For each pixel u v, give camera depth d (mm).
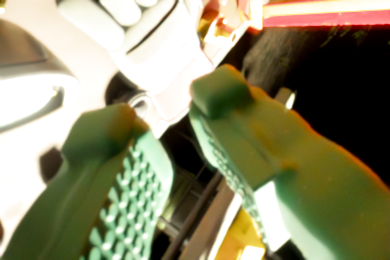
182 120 1901
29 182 231
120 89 284
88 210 51
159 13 248
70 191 57
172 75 301
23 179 225
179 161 2186
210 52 440
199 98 69
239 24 499
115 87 276
